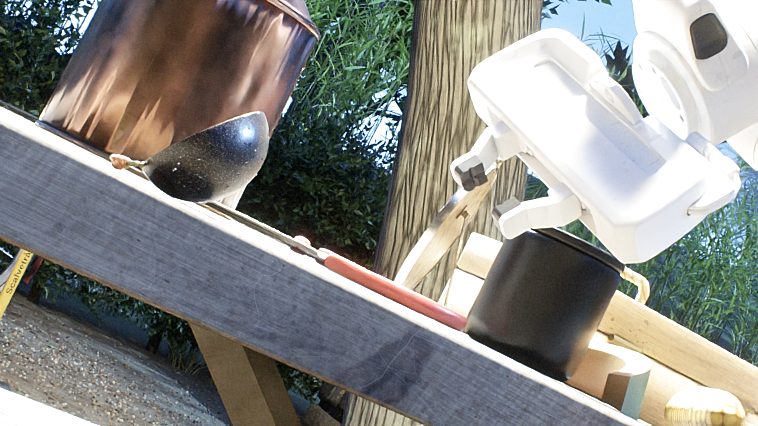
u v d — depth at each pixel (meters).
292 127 6.475
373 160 7.473
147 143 0.973
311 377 6.872
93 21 1.016
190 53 0.976
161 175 0.633
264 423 0.976
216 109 0.986
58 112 0.997
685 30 0.880
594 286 0.969
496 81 0.979
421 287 3.232
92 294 6.466
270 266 0.576
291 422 0.996
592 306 0.972
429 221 3.236
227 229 0.566
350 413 3.332
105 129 0.974
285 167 6.798
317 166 6.798
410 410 0.617
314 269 0.587
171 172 0.630
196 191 0.636
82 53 1.006
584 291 0.966
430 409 0.622
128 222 0.546
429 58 3.283
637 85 0.970
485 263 1.332
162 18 0.978
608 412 0.667
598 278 0.969
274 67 1.007
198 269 0.562
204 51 0.977
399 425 3.239
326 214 6.755
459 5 3.247
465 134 3.225
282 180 6.735
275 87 1.016
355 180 6.705
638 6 0.927
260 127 0.641
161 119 0.974
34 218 0.530
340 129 6.563
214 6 0.978
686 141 0.910
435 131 3.249
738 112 0.920
